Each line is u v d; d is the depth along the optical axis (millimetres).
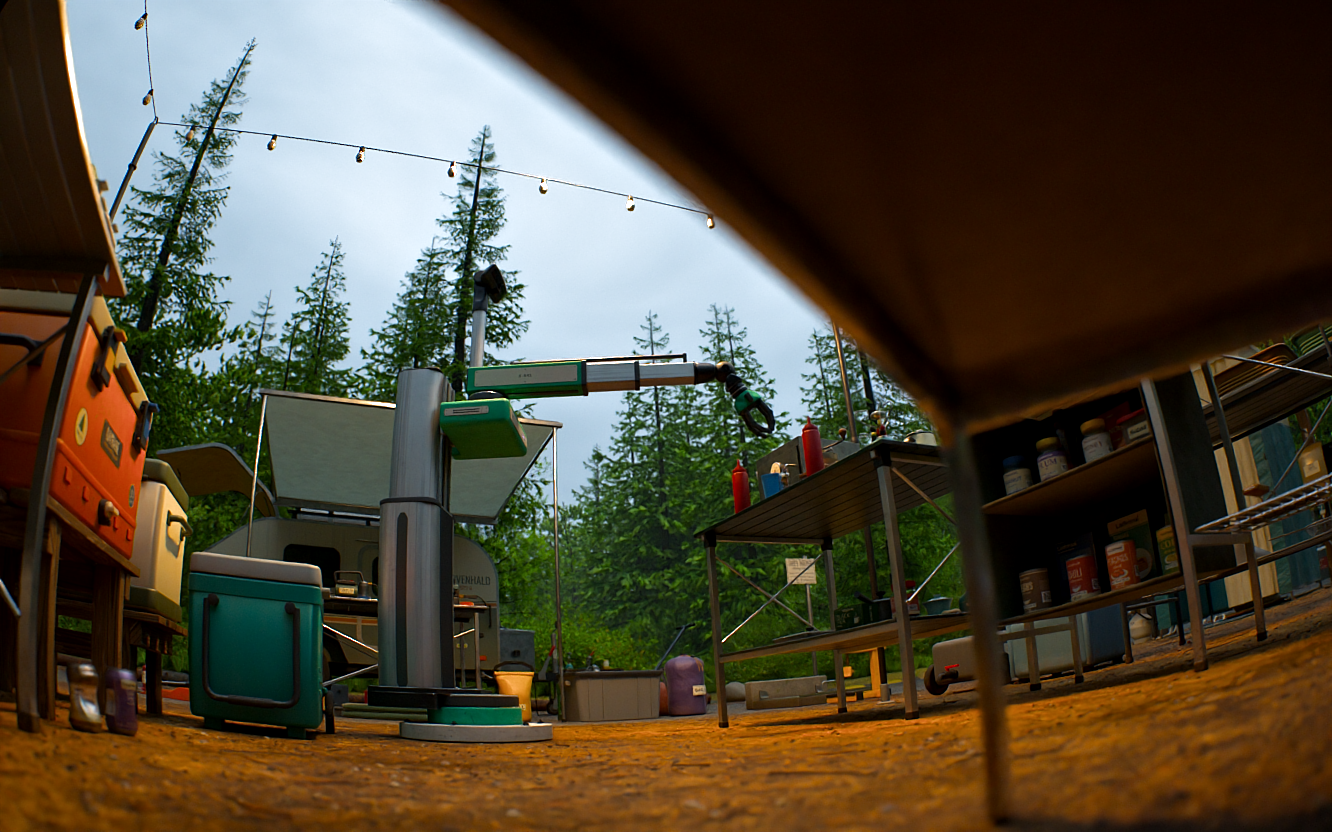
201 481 6016
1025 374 455
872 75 214
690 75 215
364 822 508
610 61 200
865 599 2180
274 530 5385
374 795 682
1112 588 1398
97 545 1066
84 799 339
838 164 259
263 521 5362
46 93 492
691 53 205
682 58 207
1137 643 4742
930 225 297
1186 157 239
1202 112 211
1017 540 1770
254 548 5248
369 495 5477
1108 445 1469
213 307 14392
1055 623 2409
